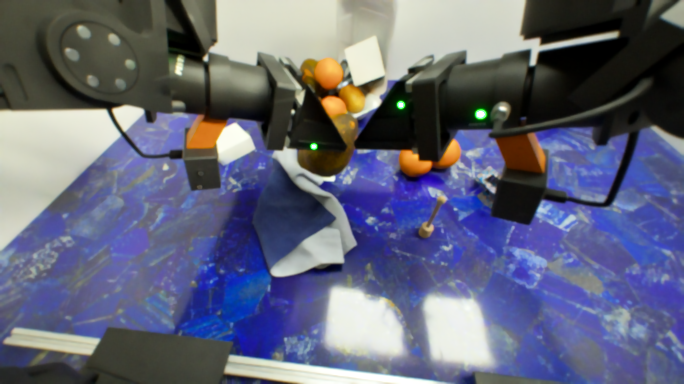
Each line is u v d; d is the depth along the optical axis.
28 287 0.402
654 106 0.120
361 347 0.333
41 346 0.329
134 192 0.526
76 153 0.556
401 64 0.757
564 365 0.313
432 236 0.436
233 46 0.766
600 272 0.386
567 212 0.458
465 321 0.349
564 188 0.493
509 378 0.287
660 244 0.412
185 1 0.169
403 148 0.254
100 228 0.470
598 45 0.147
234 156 0.574
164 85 0.173
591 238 0.423
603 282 0.376
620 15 0.118
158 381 0.296
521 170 0.208
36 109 0.125
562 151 0.561
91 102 0.145
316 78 0.589
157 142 0.632
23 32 0.115
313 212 0.461
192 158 0.244
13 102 0.118
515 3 0.612
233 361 0.311
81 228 0.472
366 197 0.496
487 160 0.551
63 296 0.390
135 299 0.384
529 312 0.353
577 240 0.421
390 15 0.535
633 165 0.526
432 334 0.340
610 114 0.131
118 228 0.469
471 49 0.703
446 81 0.194
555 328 0.340
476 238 0.430
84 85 0.133
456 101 0.193
